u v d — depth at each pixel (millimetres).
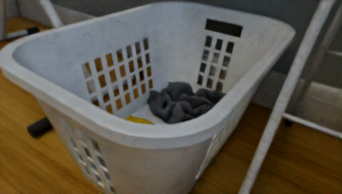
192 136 240
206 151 394
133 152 286
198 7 691
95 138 321
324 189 514
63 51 470
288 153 594
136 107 697
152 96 645
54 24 671
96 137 317
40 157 545
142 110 701
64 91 287
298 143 625
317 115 673
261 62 383
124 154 297
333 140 642
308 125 272
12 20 1307
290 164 565
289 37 488
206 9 679
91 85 712
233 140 621
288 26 551
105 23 537
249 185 310
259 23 613
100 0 983
